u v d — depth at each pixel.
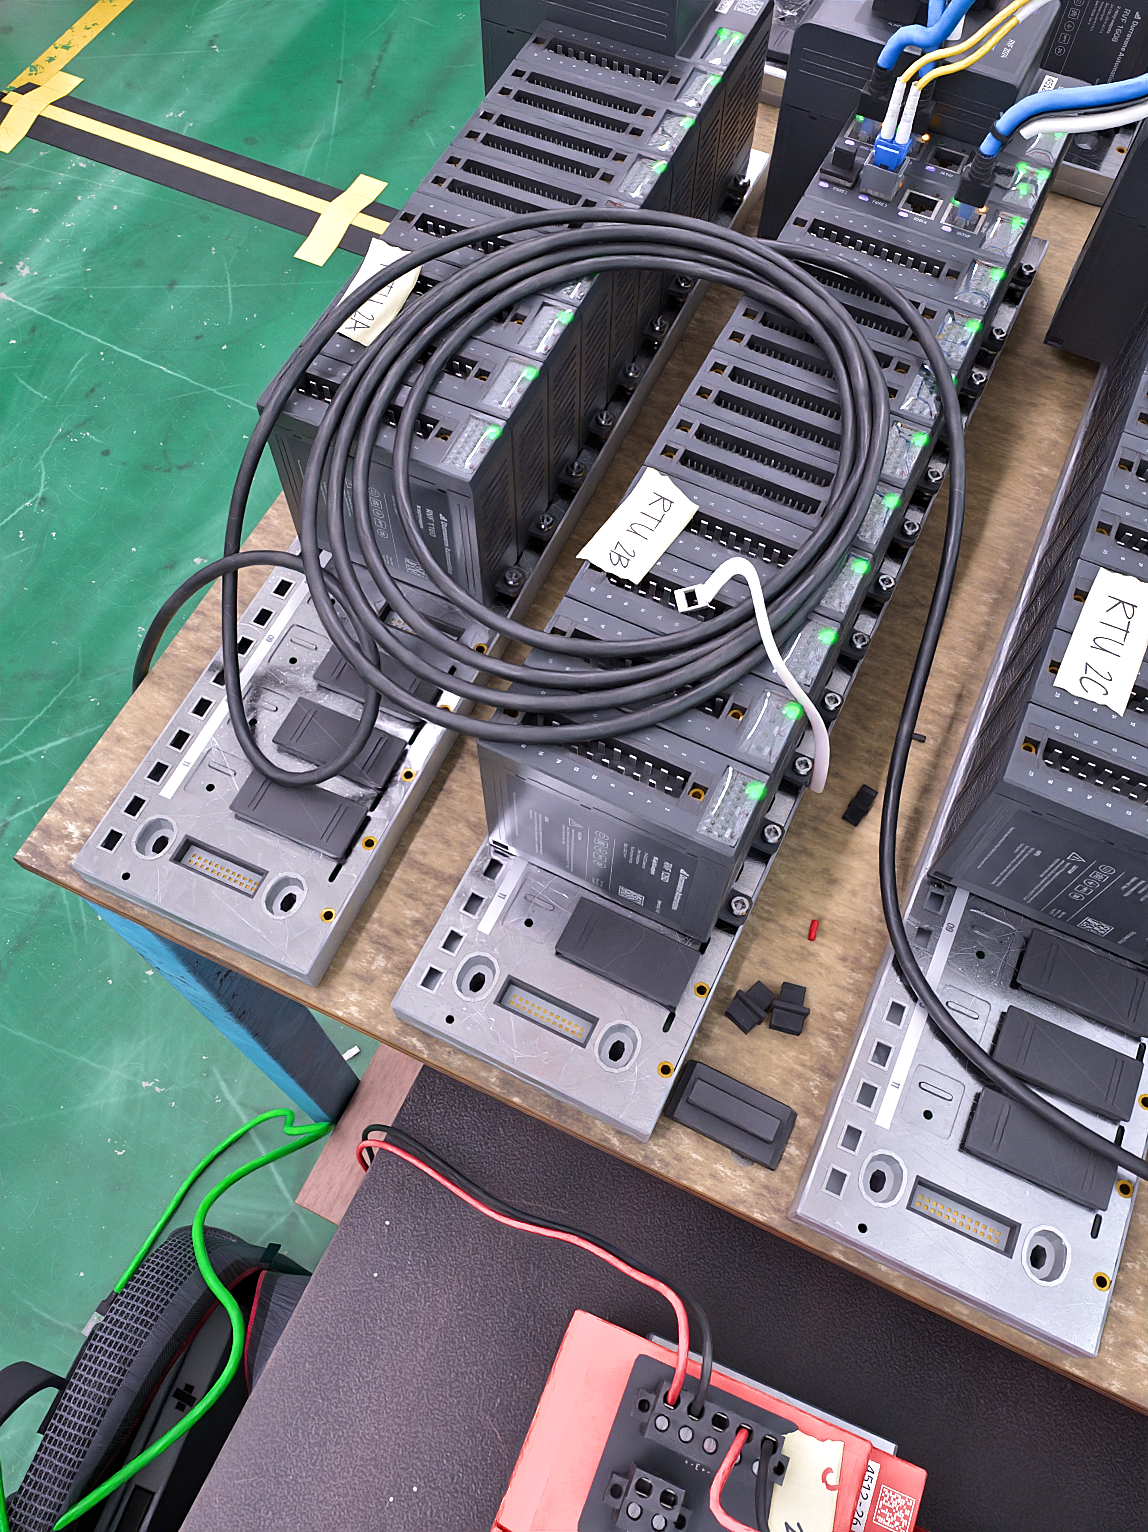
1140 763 0.386
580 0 0.540
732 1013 0.447
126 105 1.902
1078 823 0.385
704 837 0.372
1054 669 0.405
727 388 0.455
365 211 1.788
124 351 1.670
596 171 0.511
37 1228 1.161
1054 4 0.516
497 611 0.511
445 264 0.482
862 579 0.418
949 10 0.454
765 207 0.594
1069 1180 0.406
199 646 0.524
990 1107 0.417
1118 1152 0.402
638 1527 0.343
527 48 0.545
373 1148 0.940
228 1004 0.641
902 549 0.529
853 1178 0.410
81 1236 1.159
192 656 0.521
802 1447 0.365
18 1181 1.180
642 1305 0.506
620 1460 0.363
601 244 0.480
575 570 0.544
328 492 0.426
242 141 1.868
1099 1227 0.405
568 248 0.480
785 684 0.392
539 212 0.481
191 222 1.786
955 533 0.442
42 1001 1.260
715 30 0.553
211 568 0.464
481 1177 0.528
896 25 0.507
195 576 0.469
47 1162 1.189
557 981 0.440
